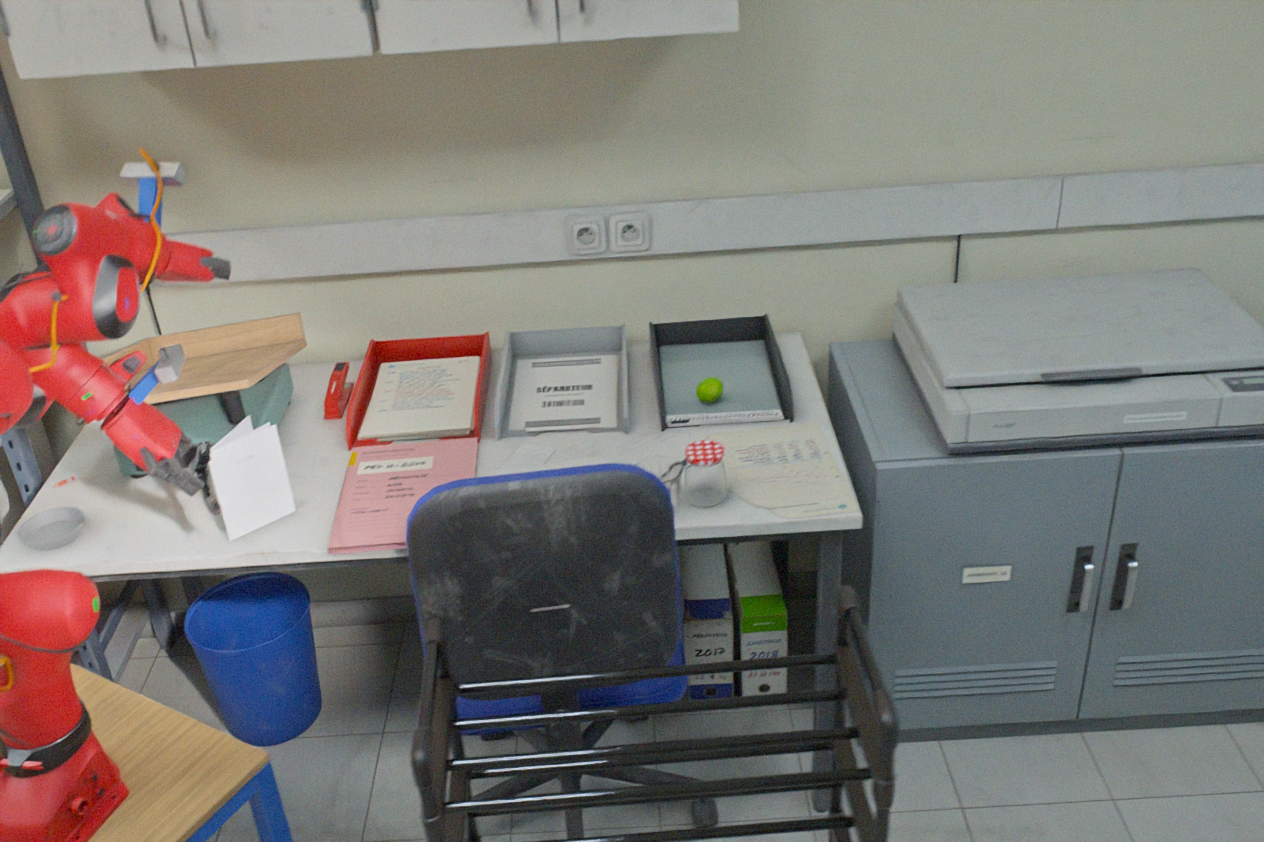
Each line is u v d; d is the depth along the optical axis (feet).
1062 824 7.857
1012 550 7.613
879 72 7.845
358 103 7.889
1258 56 7.834
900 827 7.916
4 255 8.372
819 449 7.358
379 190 8.184
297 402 8.282
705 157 8.108
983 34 7.736
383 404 8.022
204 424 7.550
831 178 8.195
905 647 7.994
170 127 7.947
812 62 7.806
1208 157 8.166
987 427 7.197
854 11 7.651
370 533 6.824
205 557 6.809
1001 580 7.721
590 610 6.325
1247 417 7.193
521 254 8.358
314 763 8.725
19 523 7.214
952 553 7.617
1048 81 7.892
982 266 8.535
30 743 5.549
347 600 9.888
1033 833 7.810
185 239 8.263
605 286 8.563
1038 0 7.637
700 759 5.895
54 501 7.399
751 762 8.474
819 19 7.672
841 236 8.331
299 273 8.401
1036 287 8.241
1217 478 7.368
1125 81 7.901
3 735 5.560
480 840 6.200
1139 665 8.099
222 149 8.026
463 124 7.969
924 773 8.293
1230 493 7.425
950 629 7.924
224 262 6.004
